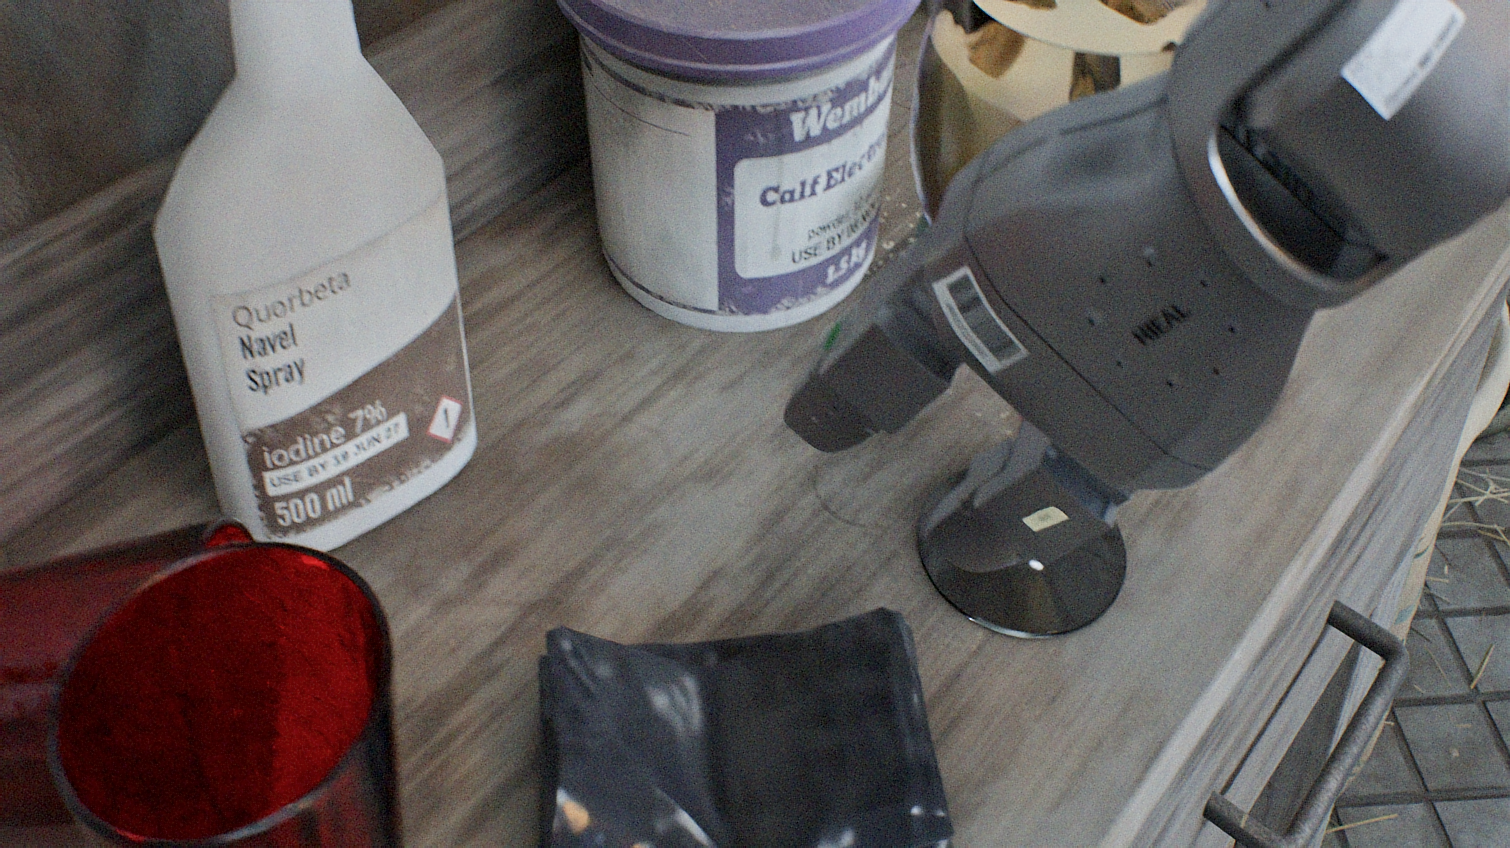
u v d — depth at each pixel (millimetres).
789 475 581
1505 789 1576
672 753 467
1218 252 313
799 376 621
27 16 512
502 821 472
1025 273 341
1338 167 278
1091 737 496
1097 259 327
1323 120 271
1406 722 1635
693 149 591
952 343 369
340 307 503
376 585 540
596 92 614
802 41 558
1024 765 488
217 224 476
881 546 555
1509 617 1740
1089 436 368
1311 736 969
